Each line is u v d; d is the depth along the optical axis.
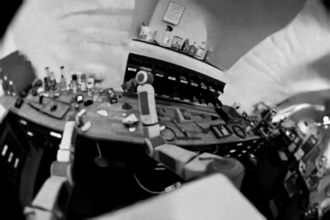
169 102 1.372
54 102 0.609
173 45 1.033
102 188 0.862
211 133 1.142
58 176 0.156
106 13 0.540
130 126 0.822
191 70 1.228
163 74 0.999
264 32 0.701
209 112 1.549
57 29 0.420
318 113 1.918
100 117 0.772
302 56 0.597
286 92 1.671
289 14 0.289
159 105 1.237
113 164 0.988
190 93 1.321
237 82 1.456
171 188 1.189
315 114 2.387
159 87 1.173
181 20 1.145
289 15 0.298
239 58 1.075
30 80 0.474
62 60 0.733
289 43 0.587
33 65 0.504
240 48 1.050
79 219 0.356
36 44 0.350
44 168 0.521
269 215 0.776
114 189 0.926
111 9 0.520
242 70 1.252
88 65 0.926
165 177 1.331
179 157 0.306
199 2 0.965
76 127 0.394
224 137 1.148
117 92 1.145
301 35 0.362
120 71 1.085
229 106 1.781
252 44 0.881
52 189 0.087
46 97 0.580
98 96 0.930
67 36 0.553
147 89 0.440
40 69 0.622
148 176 1.261
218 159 0.224
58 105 0.618
